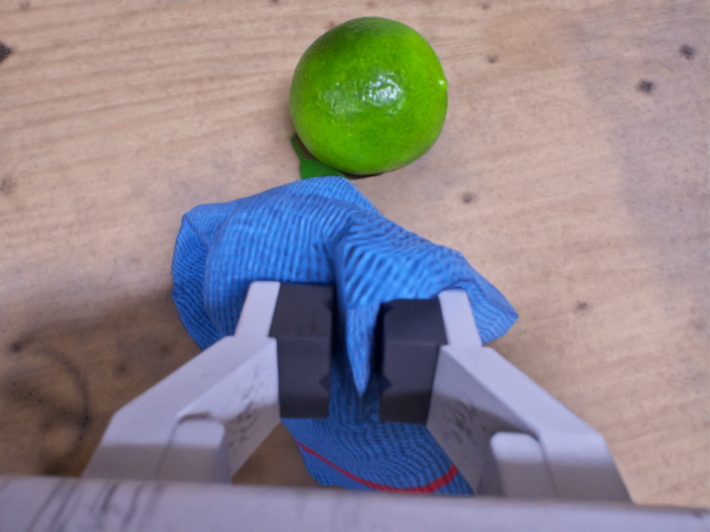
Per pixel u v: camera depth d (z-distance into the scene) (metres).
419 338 0.079
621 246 0.211
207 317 0.190
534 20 0.246
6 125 0.222
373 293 0.080
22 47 0.235
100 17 0.241
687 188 0.220
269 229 0.103
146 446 0.059
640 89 0.235
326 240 0.095
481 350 0.077
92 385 0.190
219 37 0.239
